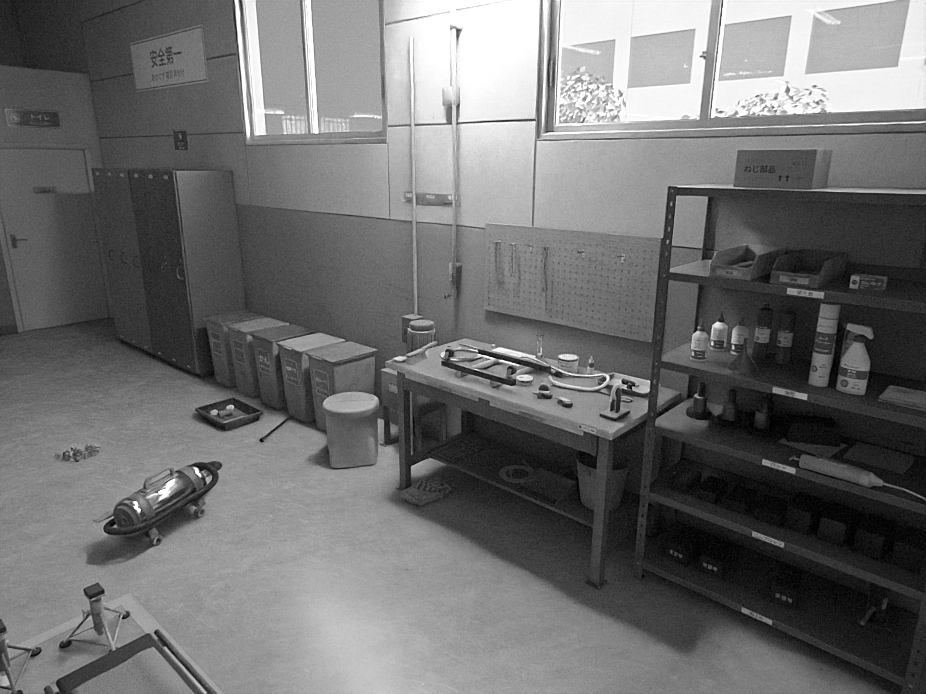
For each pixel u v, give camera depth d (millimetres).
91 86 7261
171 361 6042
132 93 6606
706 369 2619
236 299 5856
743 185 2479
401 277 4398
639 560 3007
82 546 3275
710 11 2762
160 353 6178
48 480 3940
